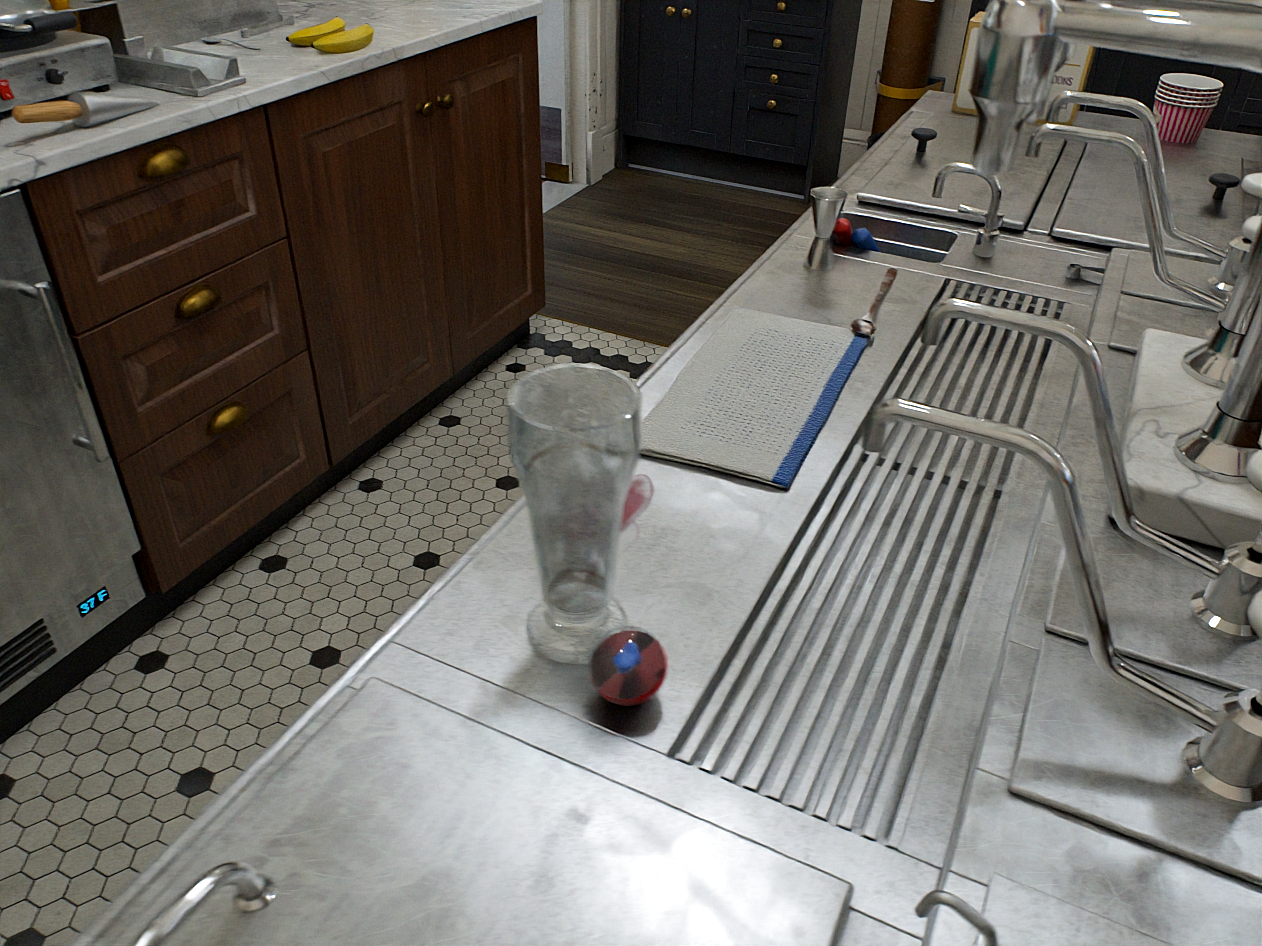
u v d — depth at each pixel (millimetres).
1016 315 567
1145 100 3096
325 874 516
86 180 1491
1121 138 861
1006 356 1024
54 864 1516
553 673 650
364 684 623
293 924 493
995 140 641
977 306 575
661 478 832
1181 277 1023
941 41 3768
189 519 1870
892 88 3716
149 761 1676
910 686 709
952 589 728
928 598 719
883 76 3737
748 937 493
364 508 2258
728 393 937
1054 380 983
